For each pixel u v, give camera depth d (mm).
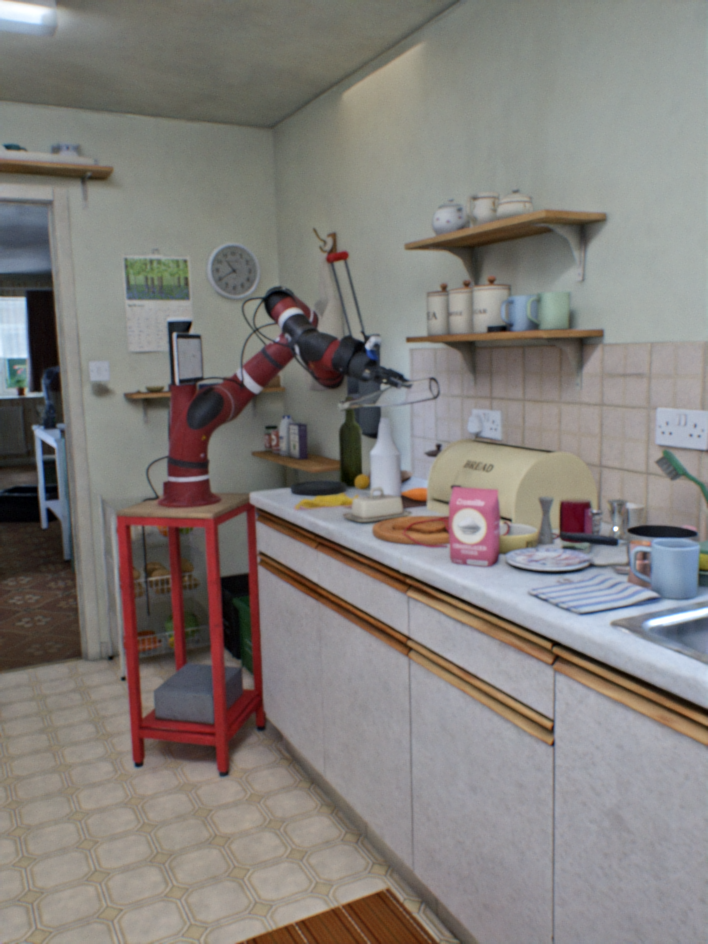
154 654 3635
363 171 3166
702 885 1206
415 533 2012
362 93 3121
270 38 2780
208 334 3889
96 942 1999
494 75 2420
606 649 1313
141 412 3795
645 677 1244
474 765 1716
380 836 2143
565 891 1487
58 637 4152
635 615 1414
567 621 1405
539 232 2258
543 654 1483
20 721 3211
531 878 1575
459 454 2329
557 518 2100
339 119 3304
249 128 3861
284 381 4058
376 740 2115
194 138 3757
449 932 1999
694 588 1505
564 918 1497
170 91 3314
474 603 1635
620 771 1334
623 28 1980
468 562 1771
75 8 2510
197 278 3836
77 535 3742
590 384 2167
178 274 3786
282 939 1983
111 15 2566
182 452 2733
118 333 3710
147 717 2862
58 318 3619
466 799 1755
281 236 3932
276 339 2888
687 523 1926
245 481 4056
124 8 2516
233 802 2592
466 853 1775
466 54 2531
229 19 2615
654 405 1982
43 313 10525
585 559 1744
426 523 2038
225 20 2622
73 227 3577
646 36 1922
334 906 2101
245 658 3651
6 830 2479
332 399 3589
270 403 4065
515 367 2437
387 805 2091
